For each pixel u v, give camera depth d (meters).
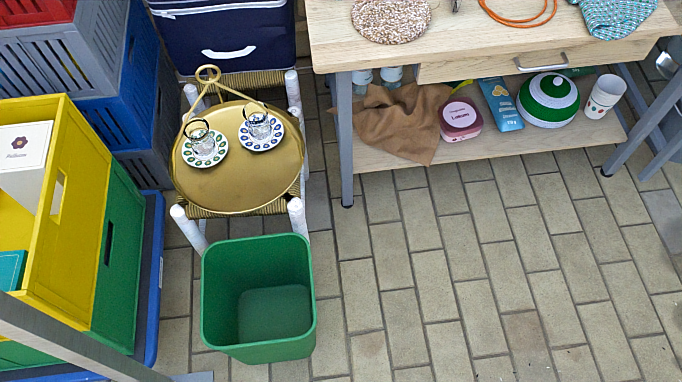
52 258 0.842
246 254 1.167
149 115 1.338
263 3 1.117
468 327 1.279
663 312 1.284
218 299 1.154
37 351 1.024
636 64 1.699
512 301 1.309
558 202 1.449
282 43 1.221
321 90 1.680
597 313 1.287
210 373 1.234
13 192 0.962
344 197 1.401
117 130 1.236
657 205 1.435
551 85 1.323
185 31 1.162
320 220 1.440
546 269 1.354
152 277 1.217
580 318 1.287
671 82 1.159
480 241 1.398
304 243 1.113
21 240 1.022
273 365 1.246
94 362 0.743
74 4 0.961
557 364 1.230
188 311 1.319
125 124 1.213
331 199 1.475
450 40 0.922
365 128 1.355
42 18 0.934
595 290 1.317
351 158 1.233
